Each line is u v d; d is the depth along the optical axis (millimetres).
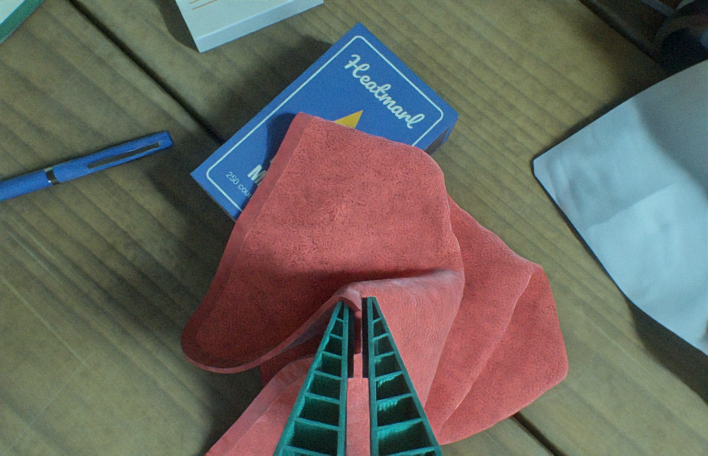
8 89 334
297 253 277
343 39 305
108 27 345
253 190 288
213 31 328
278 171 286
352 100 298
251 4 332
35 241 318
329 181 282
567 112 338
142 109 334
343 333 185
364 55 303
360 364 218
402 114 297
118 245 319
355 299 201
